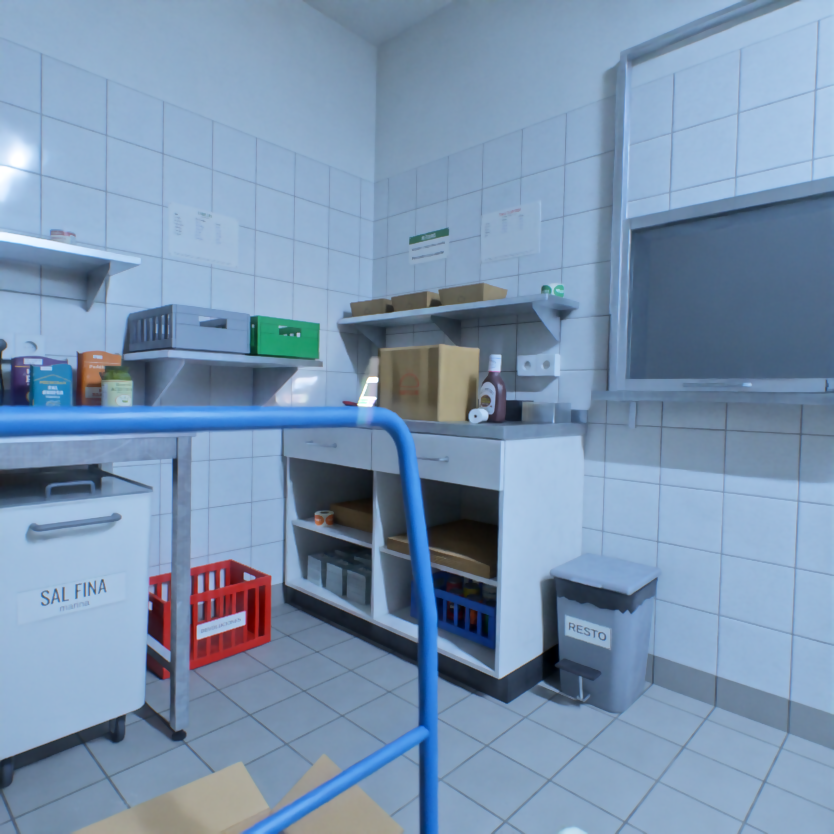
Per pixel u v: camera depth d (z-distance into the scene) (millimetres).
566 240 2172
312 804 592
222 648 2050
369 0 2567
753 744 1618
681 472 1883
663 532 1925
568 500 2044
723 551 1796
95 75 1976
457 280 2549
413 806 1345
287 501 2571
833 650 1600
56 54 1889
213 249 2310
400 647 2137
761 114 1716
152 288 2143
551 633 1989
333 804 1023
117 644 1487
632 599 1722
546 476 1925
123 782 1405
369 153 2905
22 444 1290
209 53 2271
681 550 1885
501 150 2379
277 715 1712
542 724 1695
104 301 2023
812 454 1632
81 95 1947
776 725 1698
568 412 2090
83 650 1428
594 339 2094
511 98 2342
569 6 2157
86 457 1387
